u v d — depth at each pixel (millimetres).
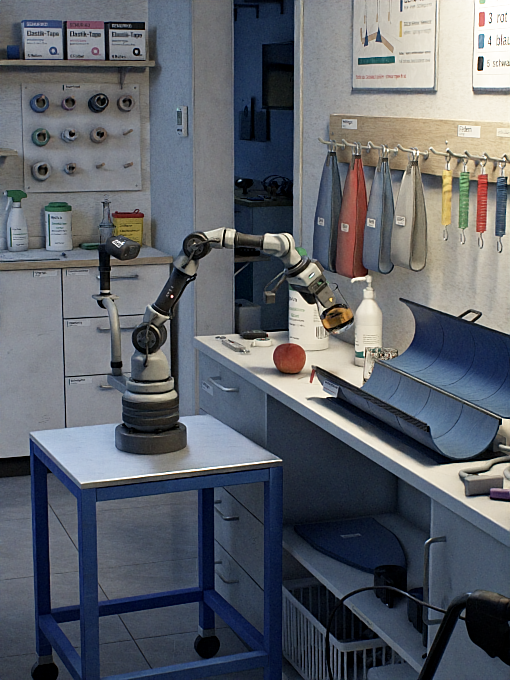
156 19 5634
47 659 3563
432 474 2519
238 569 3686
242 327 5532
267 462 3197
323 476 3465
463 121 3064
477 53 3007
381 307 3612
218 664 3240
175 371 5678
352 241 3560
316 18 3933
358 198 3594
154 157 5799
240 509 3636
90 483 3030
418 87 3300
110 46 5551
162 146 5663
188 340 5456
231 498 3709
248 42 9441
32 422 5443
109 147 5787
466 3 3061
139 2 5740
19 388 5401
